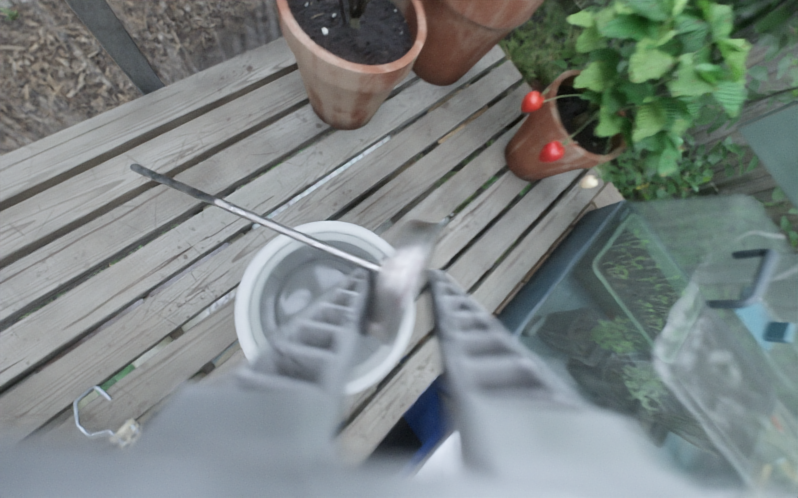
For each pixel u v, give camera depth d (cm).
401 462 84.7
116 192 36.0
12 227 32.5
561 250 51.8
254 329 19.3
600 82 33.6
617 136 45.7
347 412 39.1
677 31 37.0
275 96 44.3
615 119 34.3
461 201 50.7
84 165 36.1
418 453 58.3
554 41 185.8
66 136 35.6
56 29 107.2
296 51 31.5
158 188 37.4
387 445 84.4
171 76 115.9
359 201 100.1
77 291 33.2
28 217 33.1
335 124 44.7
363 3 31.7
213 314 36.7
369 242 22.2
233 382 5.0
